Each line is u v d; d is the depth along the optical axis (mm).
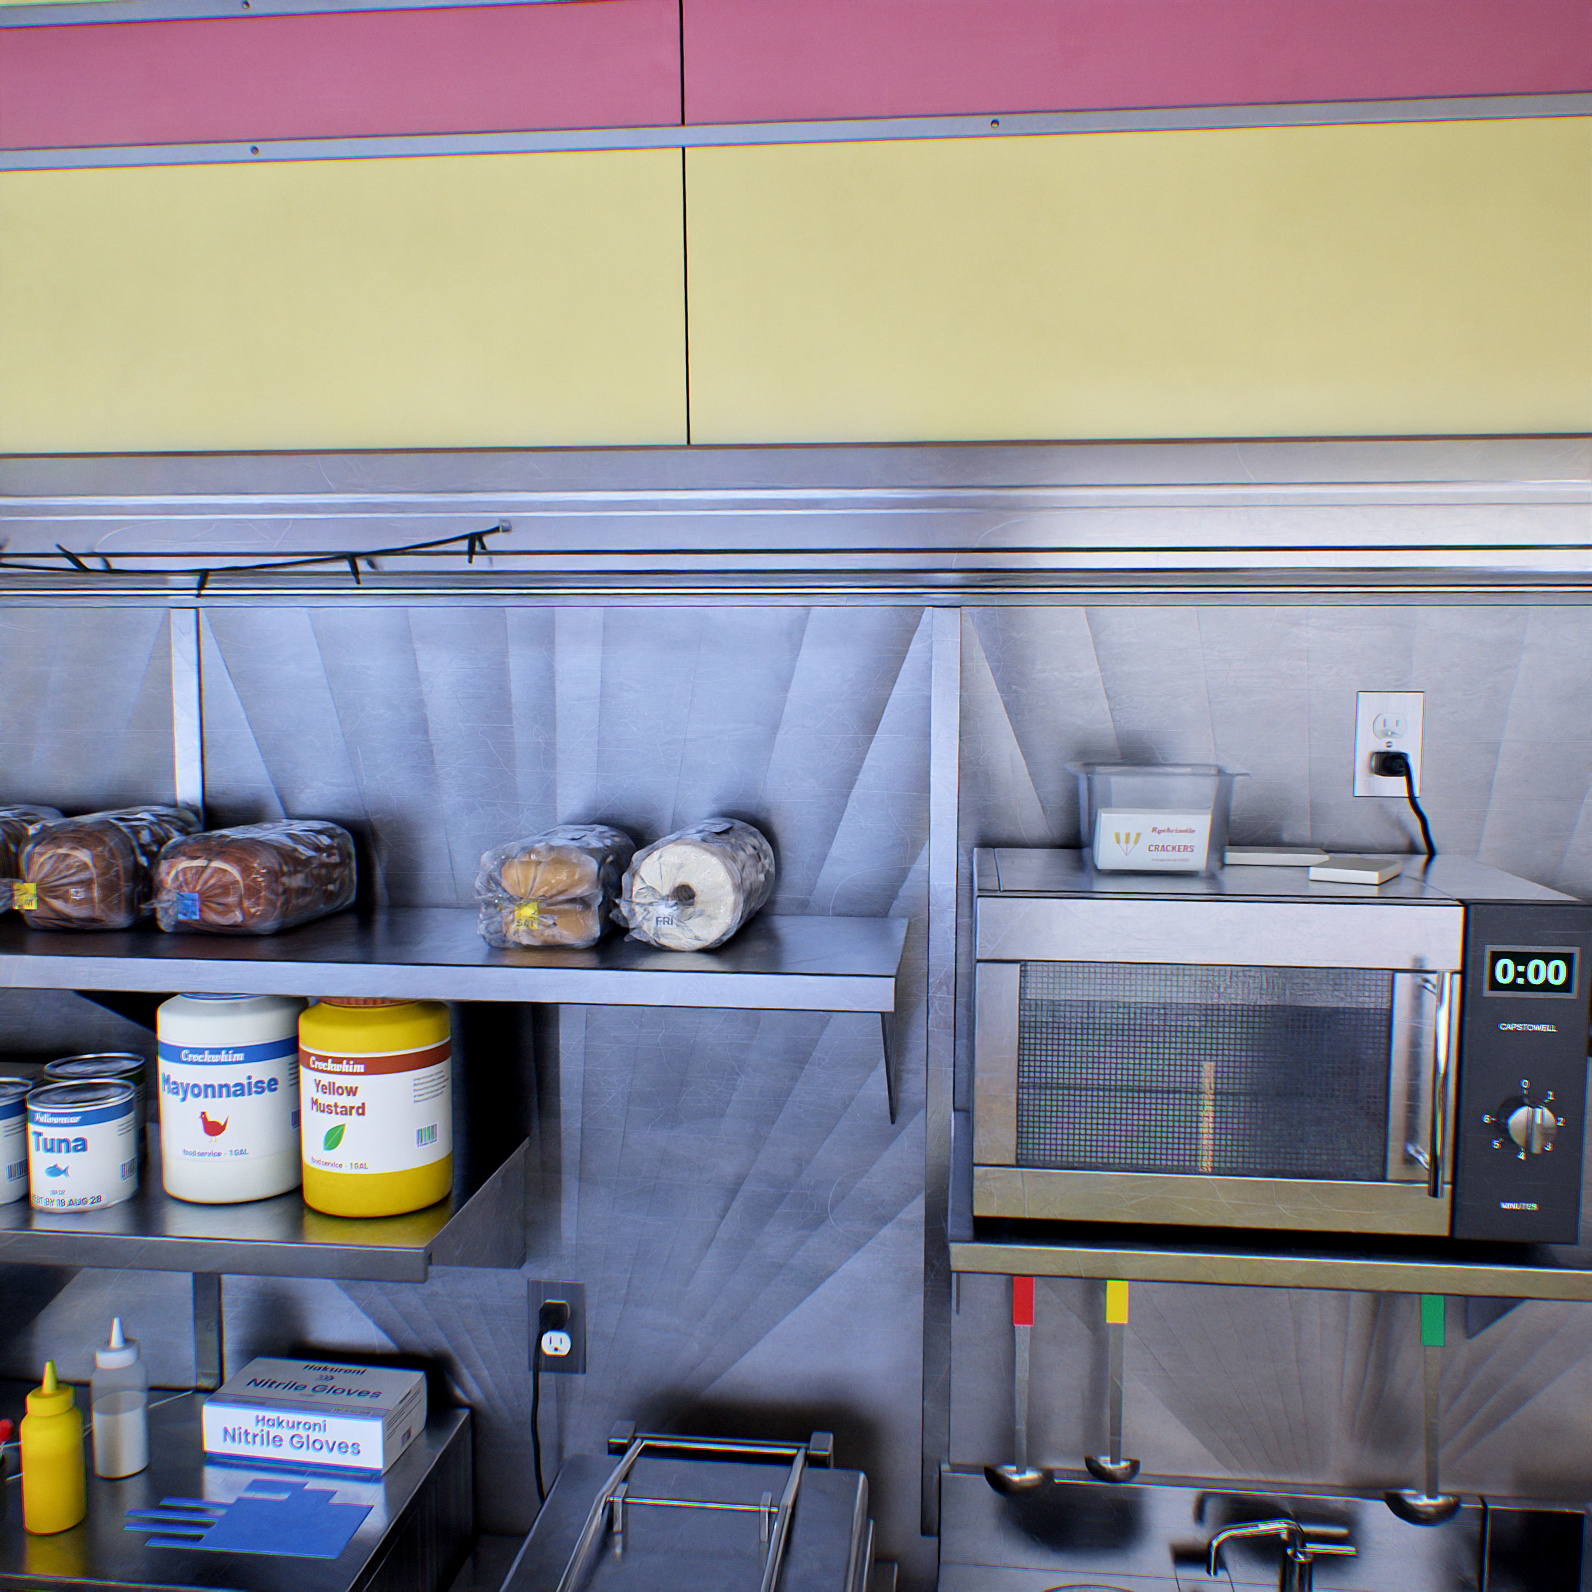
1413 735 1664
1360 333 1205
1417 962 1308
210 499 1321
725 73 1224
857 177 1227
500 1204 1730
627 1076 1801
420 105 1255
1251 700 1682
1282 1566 1744
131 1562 1529
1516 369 1197
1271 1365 1748
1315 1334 1739
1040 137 1206
